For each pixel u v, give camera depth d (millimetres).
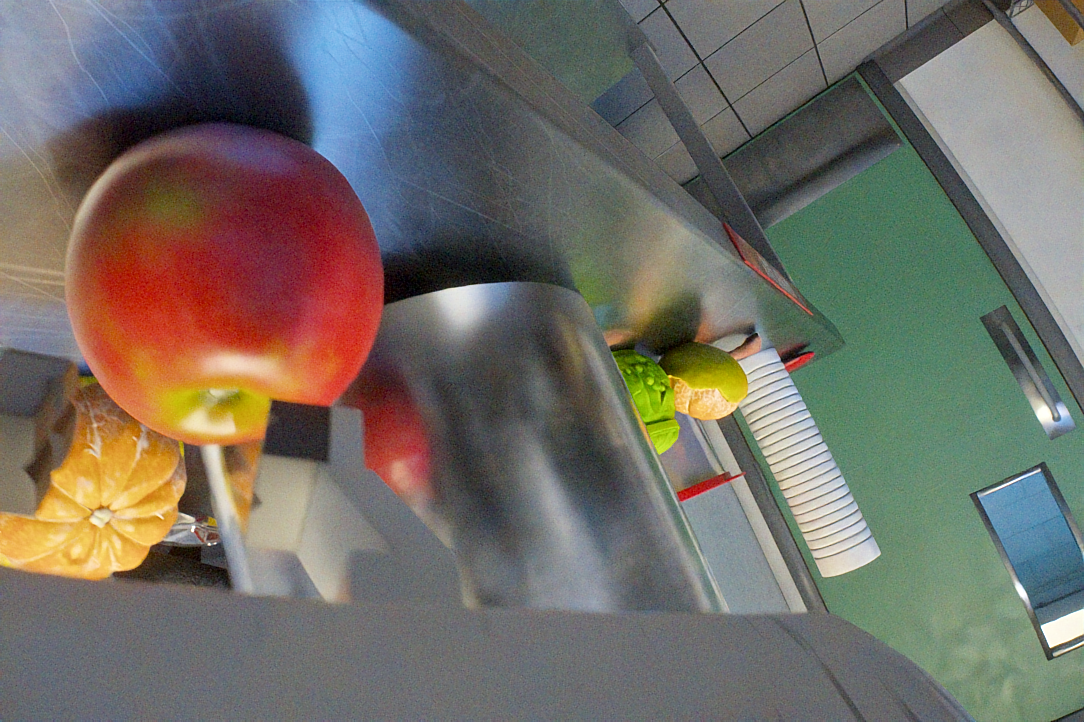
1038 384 1561
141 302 105
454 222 211
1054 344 1583
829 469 645
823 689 66
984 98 1727
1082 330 1550
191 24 111
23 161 121
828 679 67
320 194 125
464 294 226
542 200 220
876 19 1737
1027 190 1651
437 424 203
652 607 199
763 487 2005
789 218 2040
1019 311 1648
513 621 62
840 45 1800
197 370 111
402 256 219
